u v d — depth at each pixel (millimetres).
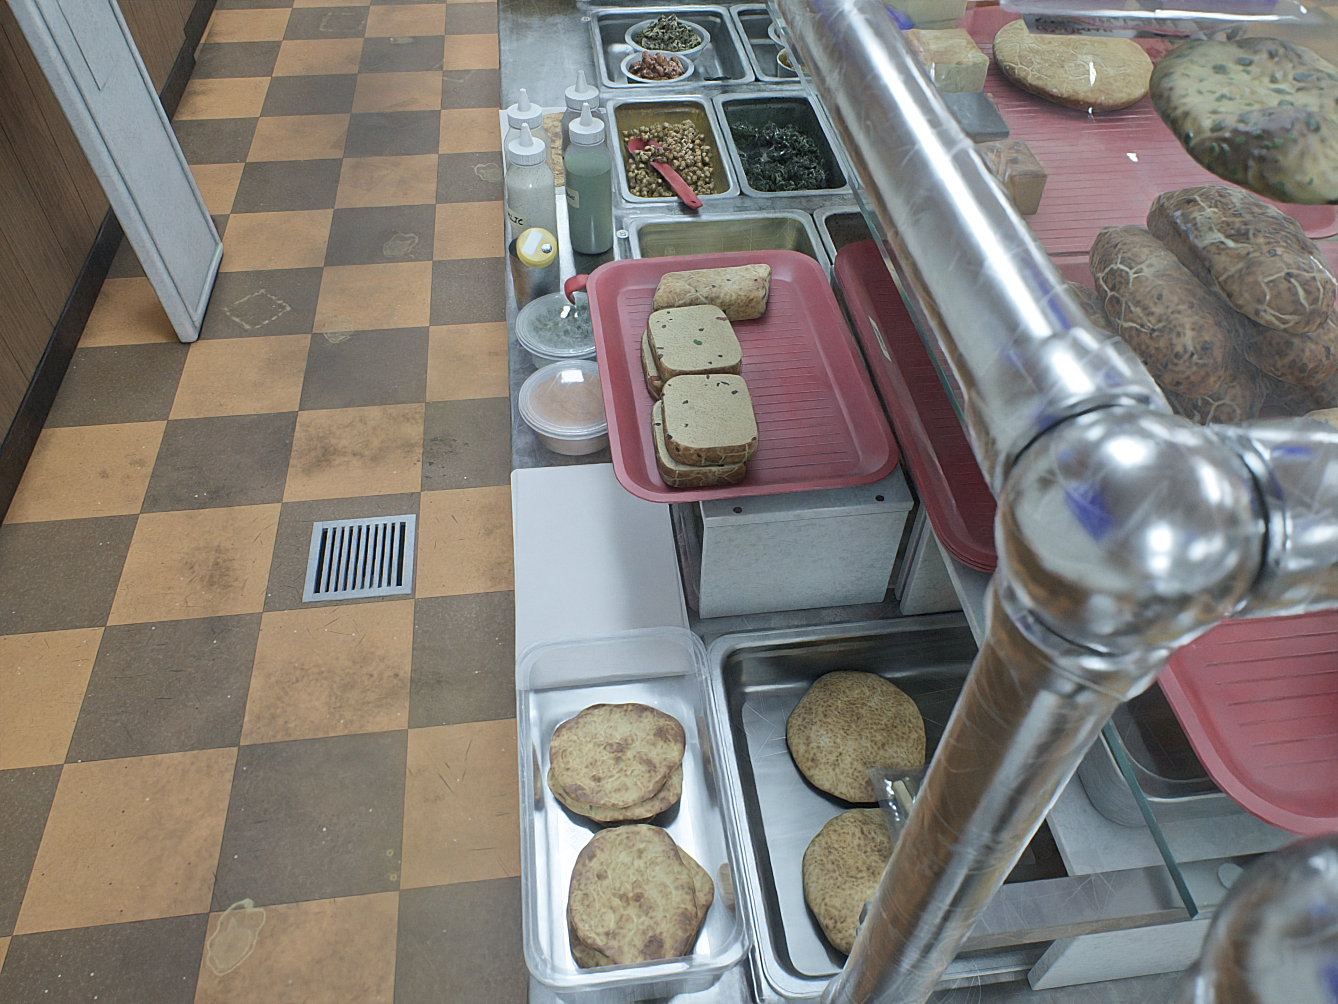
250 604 2084
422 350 2647
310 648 2015
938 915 308
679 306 1016
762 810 907
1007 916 465
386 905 1677
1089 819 688
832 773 910
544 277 1242
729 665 958
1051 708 221
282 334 2679
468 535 2222
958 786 261
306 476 2332
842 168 1548
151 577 2126
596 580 991
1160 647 190
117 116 2338
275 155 3300
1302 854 143
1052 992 751
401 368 2596
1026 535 191
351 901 1680
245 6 4083
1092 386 200
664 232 1449
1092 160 907
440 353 2640
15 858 1716
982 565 806
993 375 215
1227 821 689
